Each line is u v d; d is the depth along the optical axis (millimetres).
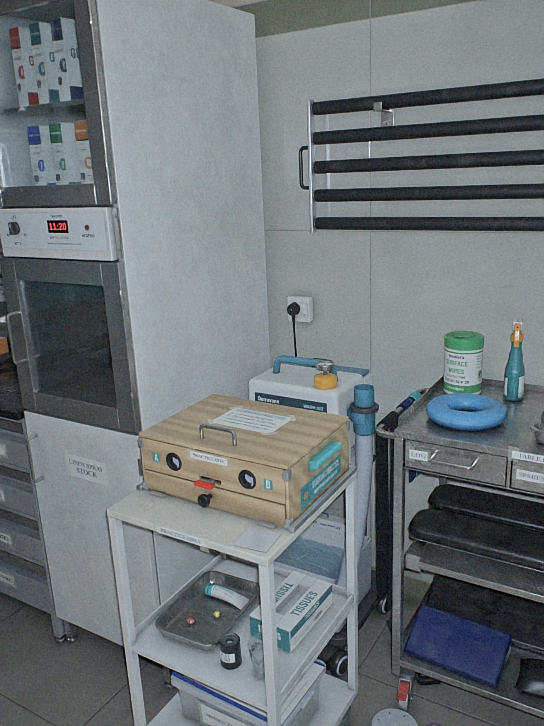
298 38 2000
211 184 1883
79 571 2032
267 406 1663
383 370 2146
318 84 2005
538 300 1837
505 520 1794
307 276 2202
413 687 1955
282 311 2290
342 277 2135
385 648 2116
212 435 1499
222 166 1919
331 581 1942
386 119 1921
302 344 2283
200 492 1474
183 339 1851
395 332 2089
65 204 1644
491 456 1537
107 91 1510
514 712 1850
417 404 1783
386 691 1945
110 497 1857
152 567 1851
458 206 1884
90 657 2140
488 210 1844
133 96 1582
